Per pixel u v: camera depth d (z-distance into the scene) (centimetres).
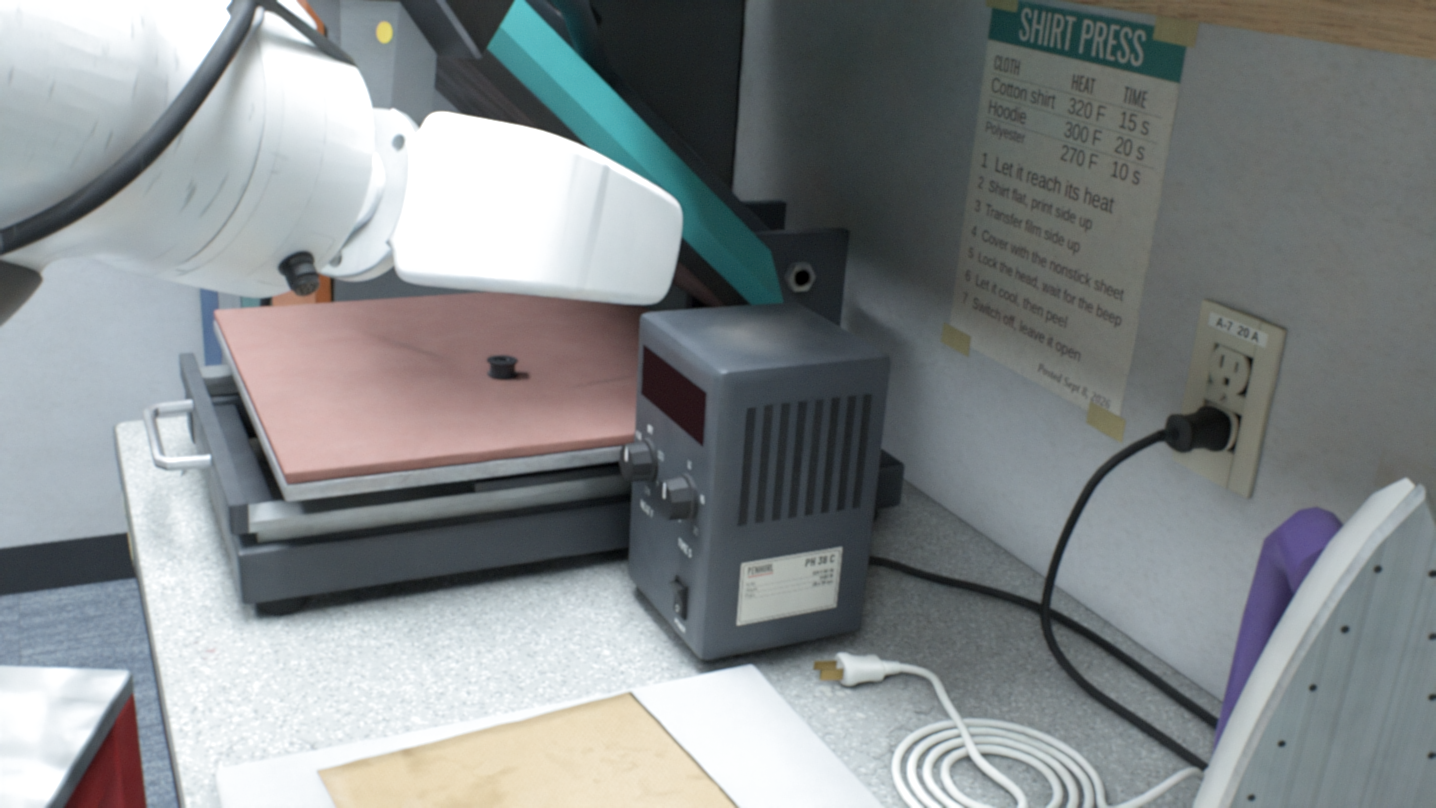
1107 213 97.5
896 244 122.6
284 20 39.4
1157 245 93.5
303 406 99.3
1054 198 102.5
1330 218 80.4
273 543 92.4
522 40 86.2
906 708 88.3
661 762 78.8
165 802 197.5
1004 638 97.8
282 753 79.2
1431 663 59.0
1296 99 81.7
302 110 39.4
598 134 90.2
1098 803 79.1
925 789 80.2
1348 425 80.7
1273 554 69.2
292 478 88.5
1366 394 79.3
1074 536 104.4
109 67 33.5
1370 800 61.5
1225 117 86.9
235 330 114.7
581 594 99.9
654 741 80.7
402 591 98.5
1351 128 78.4
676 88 143.3
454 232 43.9
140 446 119.6
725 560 87.4
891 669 91.3
